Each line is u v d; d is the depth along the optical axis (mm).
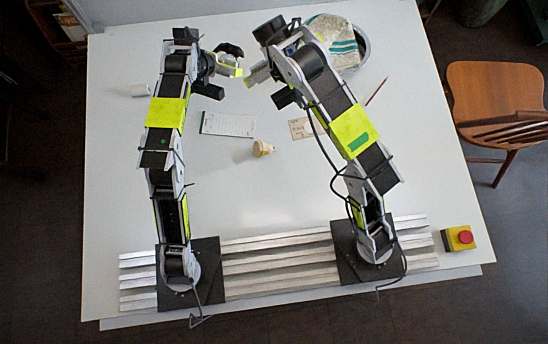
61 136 1985
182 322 1703
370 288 1027
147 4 1216
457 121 1537
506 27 2216
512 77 1609
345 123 602
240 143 1155
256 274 1034
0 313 1713
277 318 1711
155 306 969
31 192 1889
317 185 1115
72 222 1843
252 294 1018
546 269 1785
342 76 1231
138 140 1156
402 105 1199
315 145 1154
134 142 1154
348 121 603
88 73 1229
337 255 1006
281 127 1172
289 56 581
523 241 1825
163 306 964
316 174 1125
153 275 993
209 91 939
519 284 1763
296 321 1707
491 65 1622
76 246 1807
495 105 1564
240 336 1686
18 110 2030
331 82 596
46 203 1872
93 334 1686
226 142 1156
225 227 1074
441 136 1166
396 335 1691
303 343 1679
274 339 1683
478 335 1693
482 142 1508
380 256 905
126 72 1231
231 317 1711
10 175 1916
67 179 1911
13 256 1791
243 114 1176
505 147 1503
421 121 1182
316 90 590
